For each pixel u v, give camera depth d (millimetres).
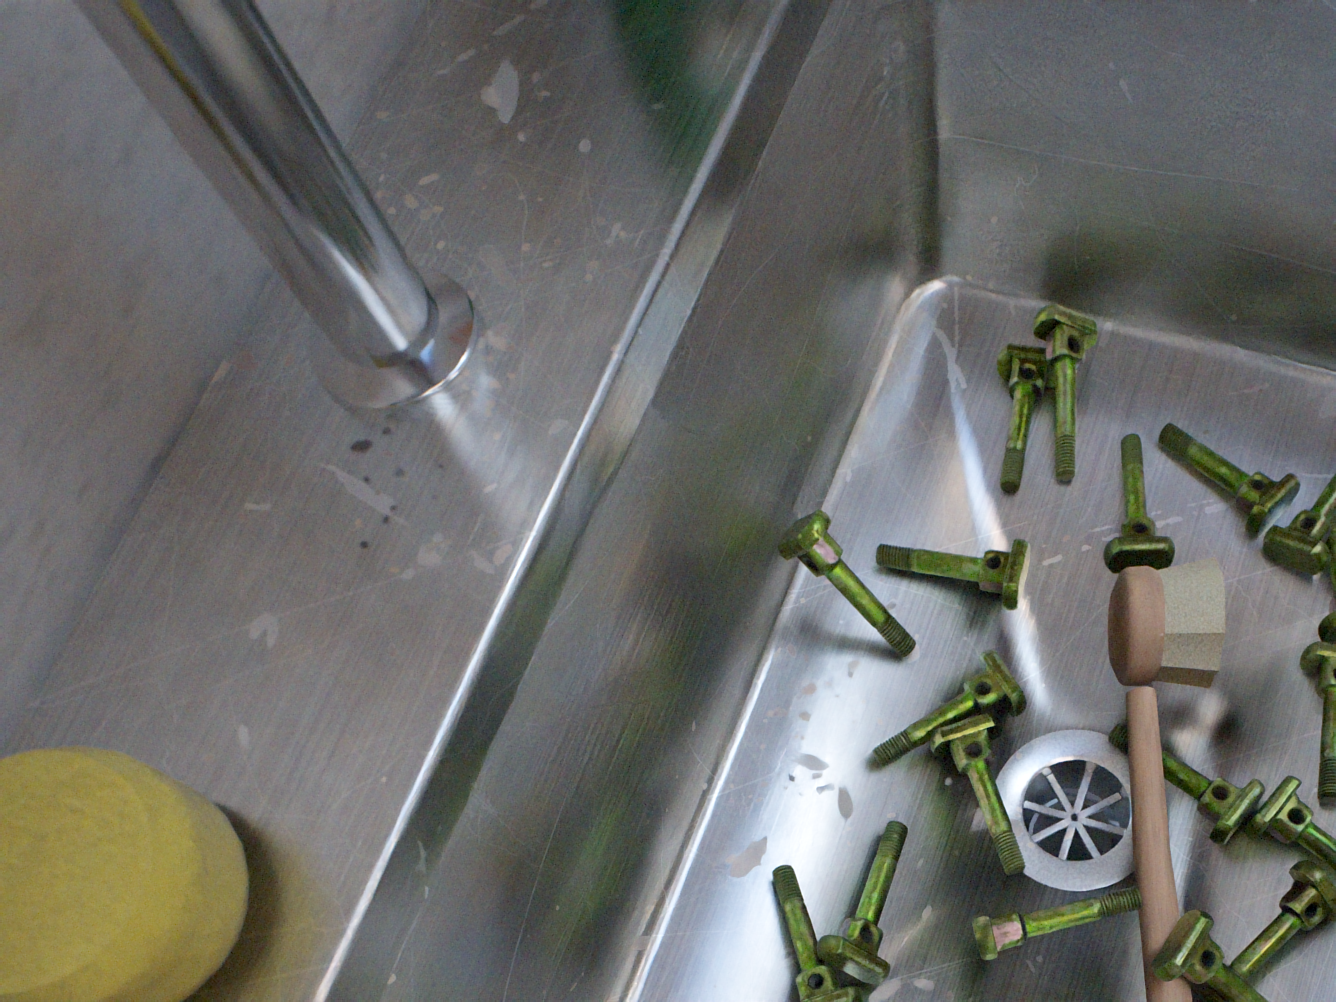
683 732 380
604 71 287
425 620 248
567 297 269
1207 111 374
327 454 259
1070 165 408
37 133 221
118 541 264
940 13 369
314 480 257
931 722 414
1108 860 411
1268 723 426
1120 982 401
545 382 263
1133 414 461
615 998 391
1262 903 408
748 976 403
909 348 469
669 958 404
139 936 204
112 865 204
